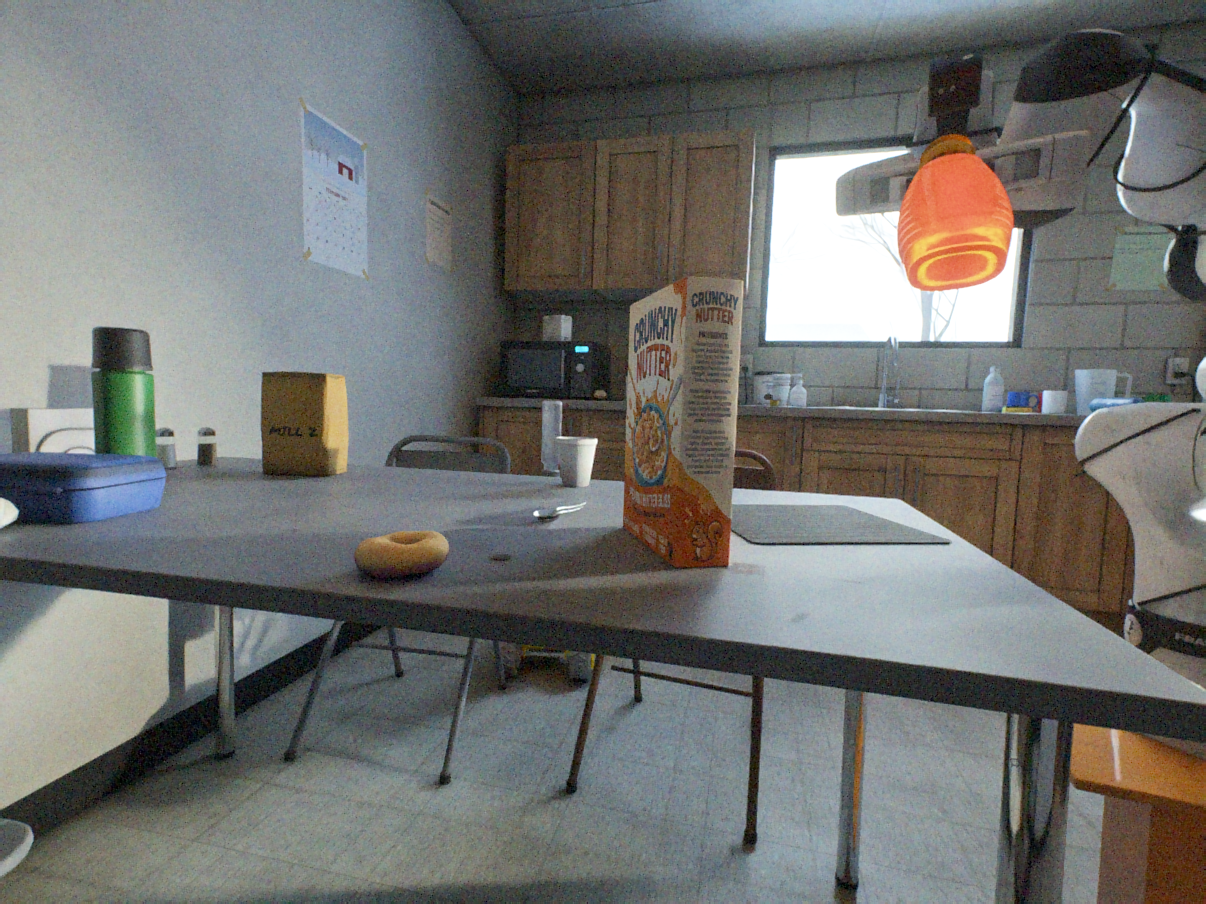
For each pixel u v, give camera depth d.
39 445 1.033
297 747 1.478
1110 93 0.595
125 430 0.944
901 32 2.677
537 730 1.615
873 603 0.530
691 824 1.281
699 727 1.656
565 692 1.826
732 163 2.760
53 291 1.184
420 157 2.400
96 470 0.748
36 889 1.094
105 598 1.305
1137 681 0.397
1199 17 2.576
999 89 2.774
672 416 0.628
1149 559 0.708
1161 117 0.676
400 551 0.545
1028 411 2.539
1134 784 0.606
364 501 0.944
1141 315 2.709
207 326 1.506
